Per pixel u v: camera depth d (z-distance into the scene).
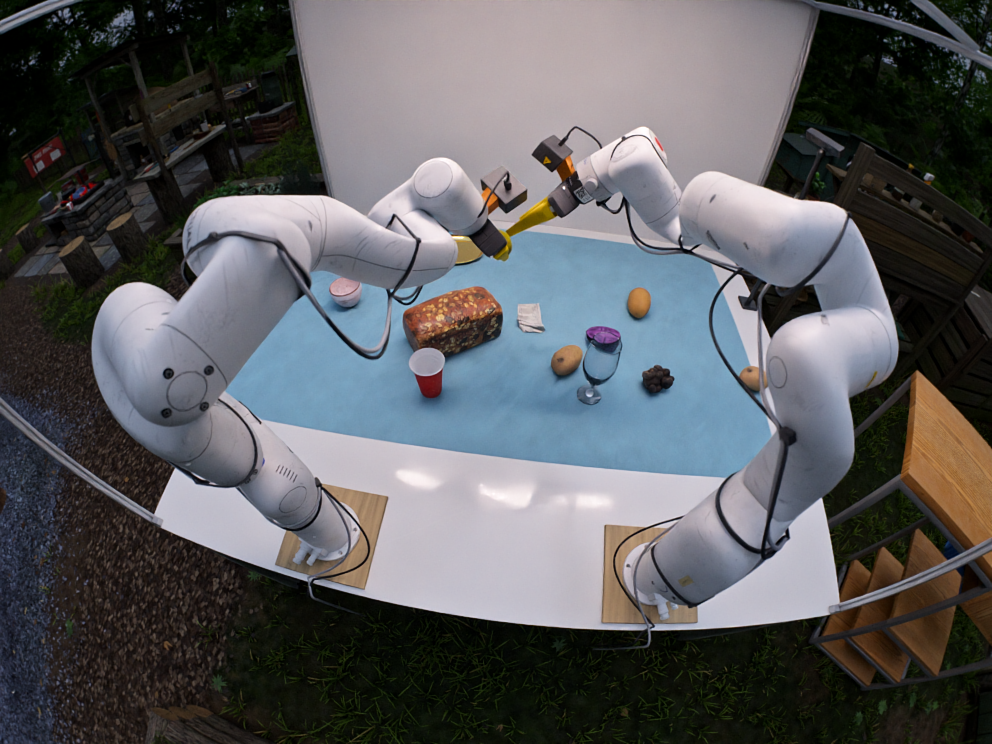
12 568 1.149
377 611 1.350
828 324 0.251
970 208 2.975
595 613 0.644
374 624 1.318
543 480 0.816
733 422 0.893
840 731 0.838
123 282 2.740
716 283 1.239
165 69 8.583
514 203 0.601
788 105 0.850
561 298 1.166
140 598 1.255
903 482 0.639
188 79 2.736
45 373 2.078
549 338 1.064
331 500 0.587
